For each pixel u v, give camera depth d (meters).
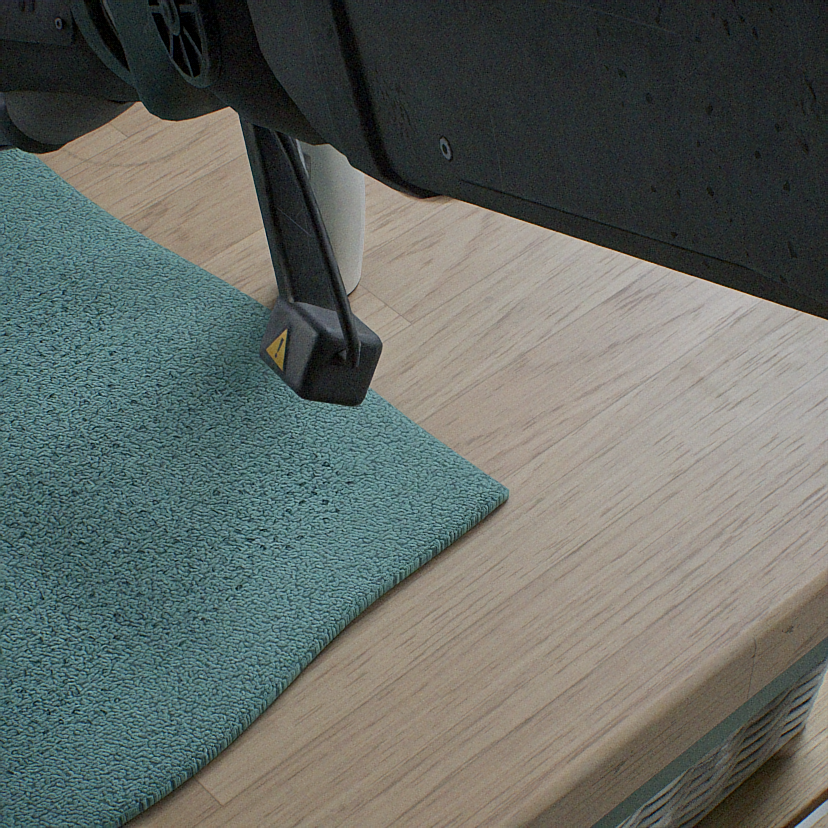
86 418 0.843
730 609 0.780
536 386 0.857
